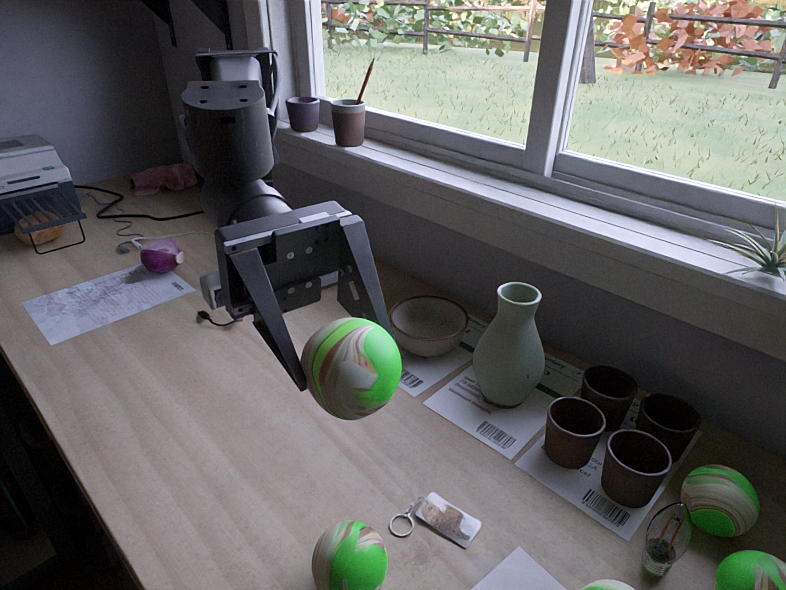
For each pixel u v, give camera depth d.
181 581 0.499
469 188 0.792
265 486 0.592
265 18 1.034
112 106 1.390
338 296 0.433
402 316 0.832
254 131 0.395
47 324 0.854
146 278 0.985
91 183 1.413
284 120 1.134
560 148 0.793
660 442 0.574
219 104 0.380
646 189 0.721
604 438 0.660
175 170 1.379
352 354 0.335
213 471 0.609
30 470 1.172
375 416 0.688
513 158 0.816
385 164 0.891
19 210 1.077
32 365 0.766
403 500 0.579
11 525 1.311
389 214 0.996
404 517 0.558
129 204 1.292
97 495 0.579
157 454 0.629
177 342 0.818
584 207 0.734
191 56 1.312
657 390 0.729
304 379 0.354
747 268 0.570
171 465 0.615
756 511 0.521
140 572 0.506
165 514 0.560
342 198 1.082
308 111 1.027
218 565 0.513
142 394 0.717
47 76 1.266
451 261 0.924
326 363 0.335
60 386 0.728
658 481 0.545
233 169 0.403
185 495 0.581
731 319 0.611
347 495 0.584
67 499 1.592
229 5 1.117
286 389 0.730
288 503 0.574
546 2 0.693
